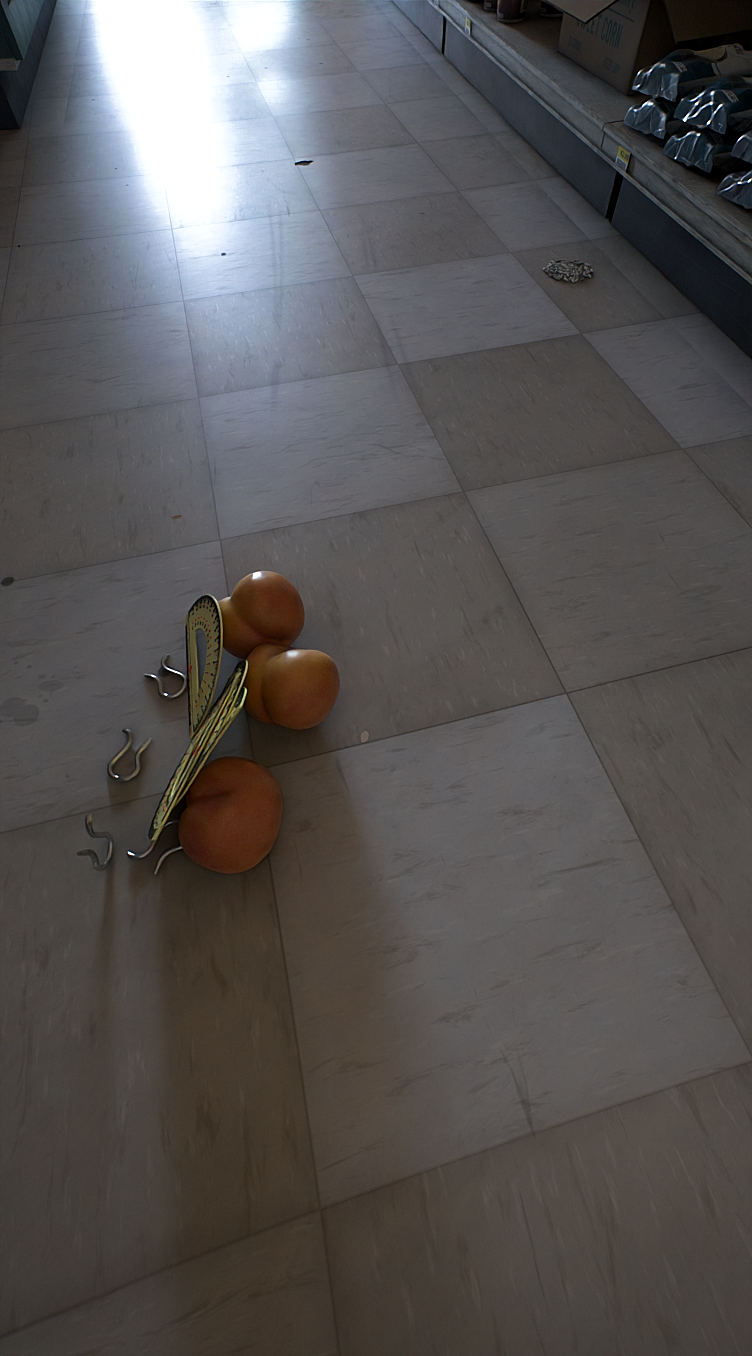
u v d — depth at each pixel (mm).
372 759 551
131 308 1040
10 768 555
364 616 645
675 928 464
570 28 1243
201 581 679
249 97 1683
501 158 1390
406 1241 371
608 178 1155
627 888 481
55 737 572
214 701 590
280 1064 422
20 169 1406
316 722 532
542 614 640
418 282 1068
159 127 1559
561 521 719
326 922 473
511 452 794
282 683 507
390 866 496
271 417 851
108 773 544
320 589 668
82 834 518
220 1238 375
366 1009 439
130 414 864
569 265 1083
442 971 452
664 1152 391
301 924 473
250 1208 381
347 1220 377
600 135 1076
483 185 1307
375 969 454
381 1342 350
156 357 949
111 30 2087
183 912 480
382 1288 361
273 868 498
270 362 932
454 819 517
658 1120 400
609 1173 386
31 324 1015
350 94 1681
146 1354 351
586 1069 416
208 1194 386
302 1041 429
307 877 493
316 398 875
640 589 656
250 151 1455
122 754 556
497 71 1524
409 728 568
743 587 654
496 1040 426
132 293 1070
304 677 510
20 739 572
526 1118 402
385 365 919
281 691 507
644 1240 370
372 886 488
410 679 598
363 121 1557
